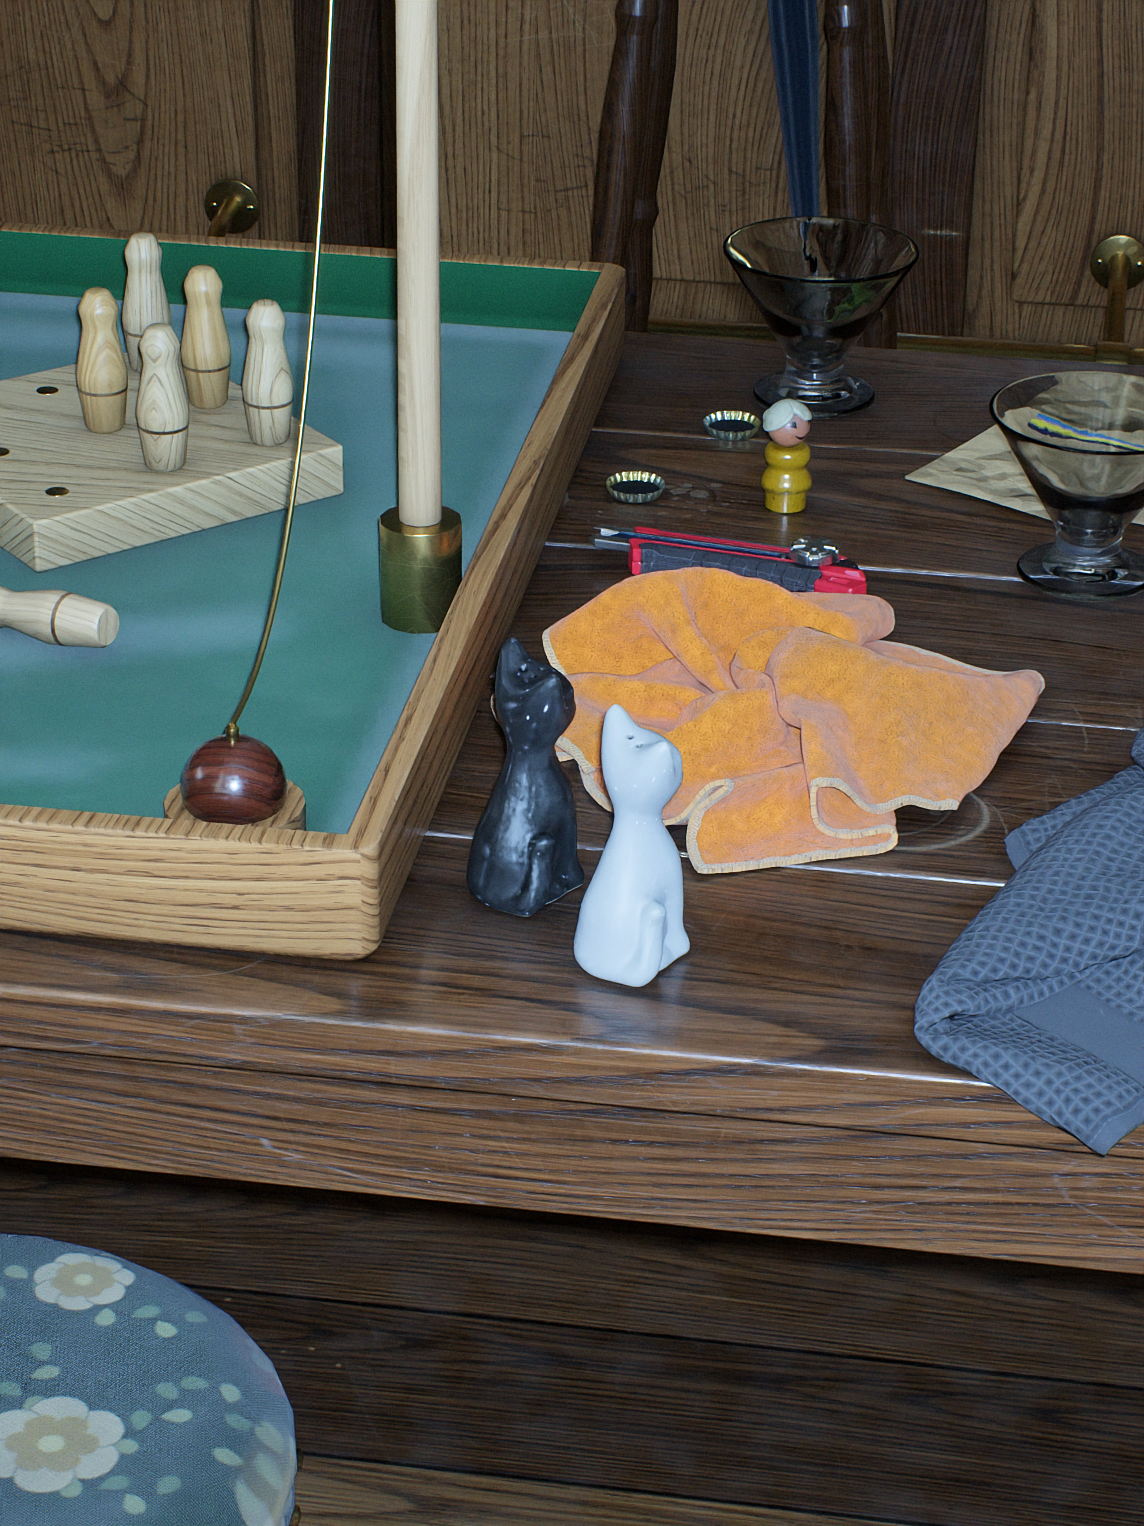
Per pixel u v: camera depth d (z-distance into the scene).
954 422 1.969
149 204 3.736
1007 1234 1.444
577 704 1.598
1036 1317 2.422
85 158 3.723
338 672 1.634
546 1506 2.237
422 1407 2.325
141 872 1.426
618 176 3.127
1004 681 1.619
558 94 3.607
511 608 1.706
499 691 1.440
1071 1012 1.397
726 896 1.487
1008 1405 2.335
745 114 3.585
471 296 2.043
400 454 1.644
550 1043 1.386
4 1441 1.567
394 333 2.032
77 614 1.634
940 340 3.482
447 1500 2.242
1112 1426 2.317
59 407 1.848
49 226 2.078
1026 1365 2.374
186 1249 2.480
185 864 1.421
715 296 3.694
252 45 3.640
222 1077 1.471
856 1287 2.449
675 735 1.569
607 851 1.411
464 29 3.592
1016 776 1.587
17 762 1.549
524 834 1.455
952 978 1.387
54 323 2.039
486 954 1.442
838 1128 1.434
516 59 3.597
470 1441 2.294
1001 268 3.630
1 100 3.709
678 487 1.881
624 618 1.652
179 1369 1.614
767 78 3.564
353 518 1.793
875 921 1.470
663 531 1.790
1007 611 1.746
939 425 1.965
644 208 3.367
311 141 3.668
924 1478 2.267
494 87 3.615
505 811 1.456
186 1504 1.536
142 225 3.748
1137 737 1.576
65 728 1.579
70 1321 1.646
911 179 3.583
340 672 1.634
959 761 1.565
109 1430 1.575
